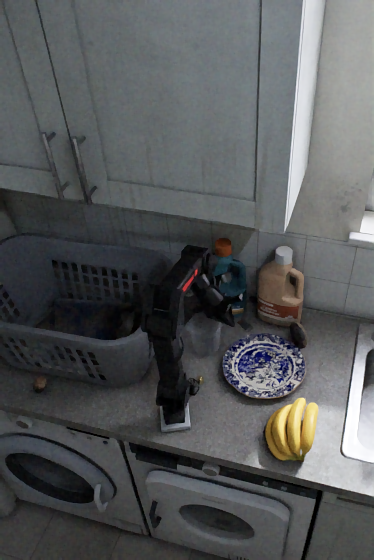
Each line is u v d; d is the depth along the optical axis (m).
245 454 1.395
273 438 1.389
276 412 1.451
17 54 1.067
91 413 1.490
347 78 1.228
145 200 1.235
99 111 1.109
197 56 0.971
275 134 1.029
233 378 1.548
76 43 1.008
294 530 1.694
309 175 1.433
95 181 1.235
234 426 1.456
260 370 1.584
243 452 1.399
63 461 1.696
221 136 1.073
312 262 1.635
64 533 2.149
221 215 1.206
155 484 1.624
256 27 0.908
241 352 1.628
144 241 1.767
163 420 1.453
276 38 0.904
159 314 1.190
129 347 1.382
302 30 0.903
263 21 0.891
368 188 1.412
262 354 1.628
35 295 1.749
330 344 1.663
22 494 2.182
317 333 1.697
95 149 1.170
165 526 1.859
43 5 0.973
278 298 1.629
